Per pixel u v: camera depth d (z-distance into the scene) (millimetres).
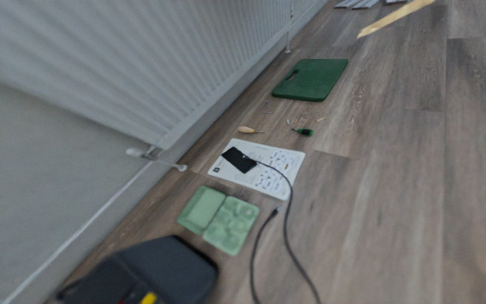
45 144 279
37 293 362
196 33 345
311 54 822
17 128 246
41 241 336
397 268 284
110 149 374
